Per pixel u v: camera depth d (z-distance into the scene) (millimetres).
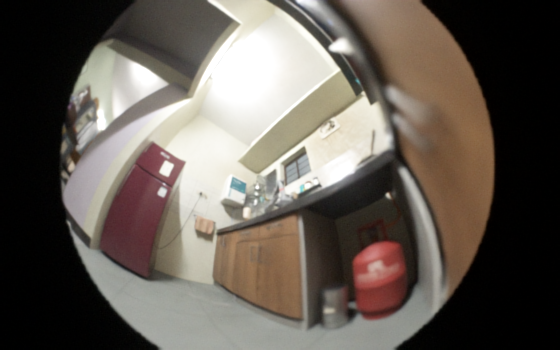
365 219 829
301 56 1593
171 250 903
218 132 2560
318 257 612
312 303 364
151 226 583
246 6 482
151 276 386
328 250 721
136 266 273
